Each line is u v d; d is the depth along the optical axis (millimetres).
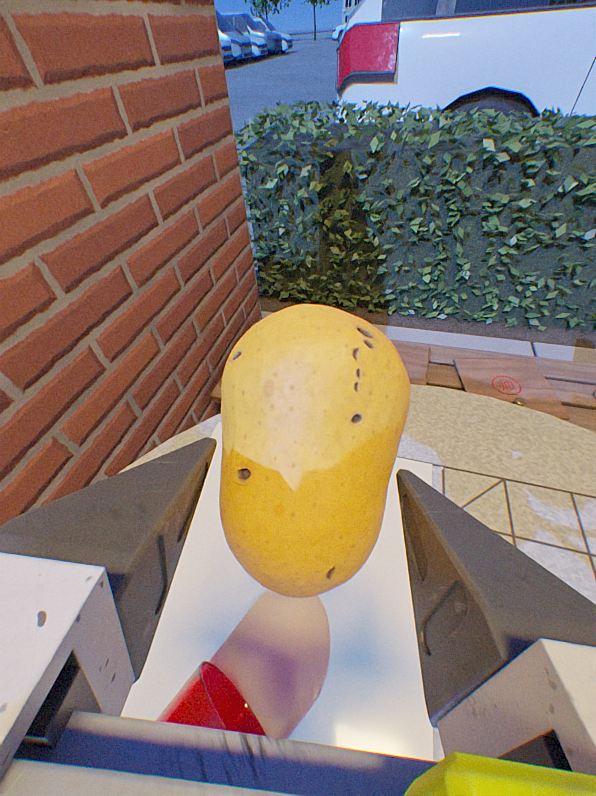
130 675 63
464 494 332
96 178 452
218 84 687
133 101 491
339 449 89
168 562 75
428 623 78
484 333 1481
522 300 1424
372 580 283
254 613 272
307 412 88
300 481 87
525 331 1474
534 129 1143
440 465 354
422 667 76
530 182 1116
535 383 793
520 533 305
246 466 94
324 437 88
